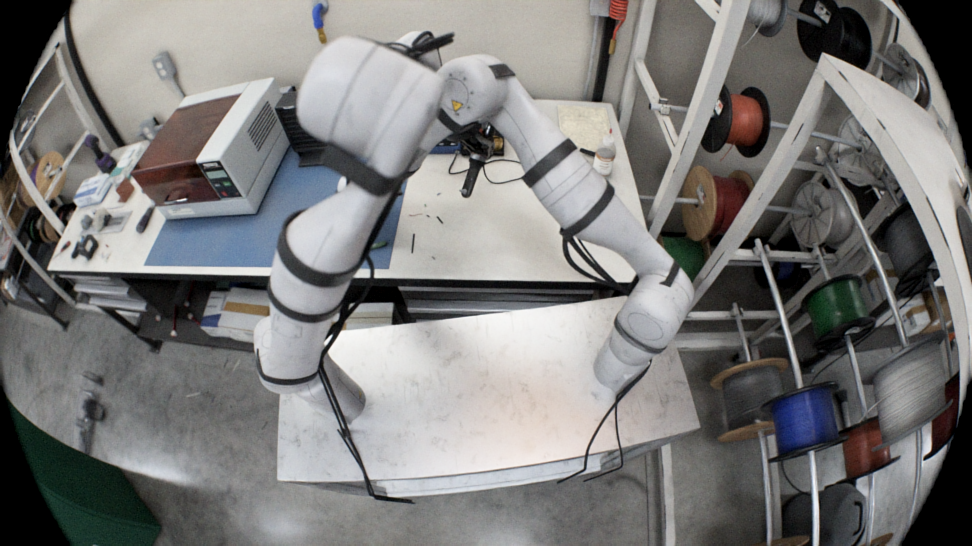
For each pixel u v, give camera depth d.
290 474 0.723
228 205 1.082
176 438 1.586
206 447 1.575
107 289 1.215
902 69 0.626
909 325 1.425
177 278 1.053
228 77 1.308
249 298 1.614
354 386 0.756
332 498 1.483
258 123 1.078
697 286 1.205
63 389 1.663
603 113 1.320
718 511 1.372
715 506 1.386
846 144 0.956
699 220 1.284
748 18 0.686
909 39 0.710
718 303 1.910
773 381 1.125
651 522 1.386
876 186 1.021
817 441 0.677
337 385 0.669
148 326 1.712
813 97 0.588
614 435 0.755
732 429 1.166
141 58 1.139
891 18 0.659
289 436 0.767
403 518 1.445
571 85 1.368
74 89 1.090
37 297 1.688
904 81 0.641
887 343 1.483
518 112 0.551
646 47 1.118
